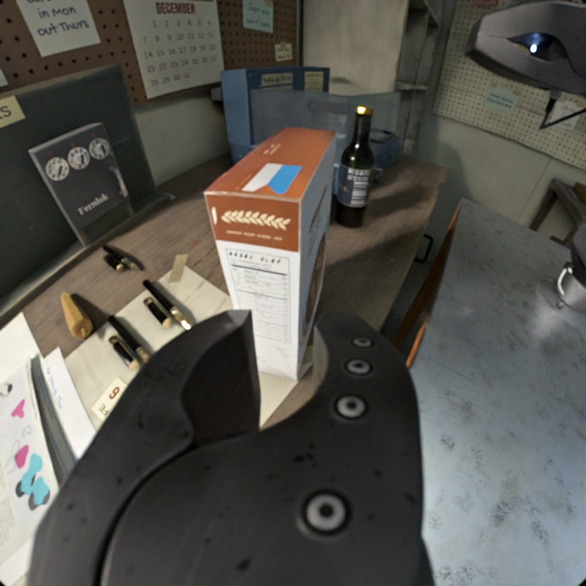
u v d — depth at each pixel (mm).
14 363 241
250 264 141
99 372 248
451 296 298
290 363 223
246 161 135
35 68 231
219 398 83
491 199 1176
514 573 103
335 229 423
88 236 377
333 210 464
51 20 209
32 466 164
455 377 225
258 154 143
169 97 473
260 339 203
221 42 467
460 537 129
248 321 109
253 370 117
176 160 588
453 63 844
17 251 304
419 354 246
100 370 250
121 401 50
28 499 143
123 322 297
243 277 151
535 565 103
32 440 181
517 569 104
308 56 695
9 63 200
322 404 53
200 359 70
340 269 359
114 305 316
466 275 324
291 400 239
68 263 361
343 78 696
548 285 288
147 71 381
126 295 329
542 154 855
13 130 227
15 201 273
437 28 763
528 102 753
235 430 97
